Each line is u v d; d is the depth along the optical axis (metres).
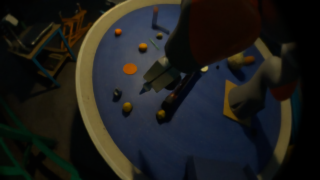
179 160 0.507
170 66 0.262
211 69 0.761
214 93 0.675
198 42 0.161
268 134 0.525
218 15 0.112
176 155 0.519
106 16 0.869
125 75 0.715
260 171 0.406
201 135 0.562
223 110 0.619
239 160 0.476
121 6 0.965
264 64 0.364
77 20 1.579
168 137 0.560
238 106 0.567
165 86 0.298
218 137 0.552
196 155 0.515
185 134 0.566
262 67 0.380
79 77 0.570
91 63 0.742
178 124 0.590
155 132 0.572
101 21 0.834
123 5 0.977
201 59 0.186
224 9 0.102
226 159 0.490
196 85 0.697
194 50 0.178
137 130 0.575
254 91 0.446
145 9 1.115
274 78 0.298
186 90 0.680
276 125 0.548
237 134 0.552
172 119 0.602
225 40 0.130
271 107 0.627
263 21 0.116
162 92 0.670
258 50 0.976
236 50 0.141
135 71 0.723
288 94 0.228
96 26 0.792
